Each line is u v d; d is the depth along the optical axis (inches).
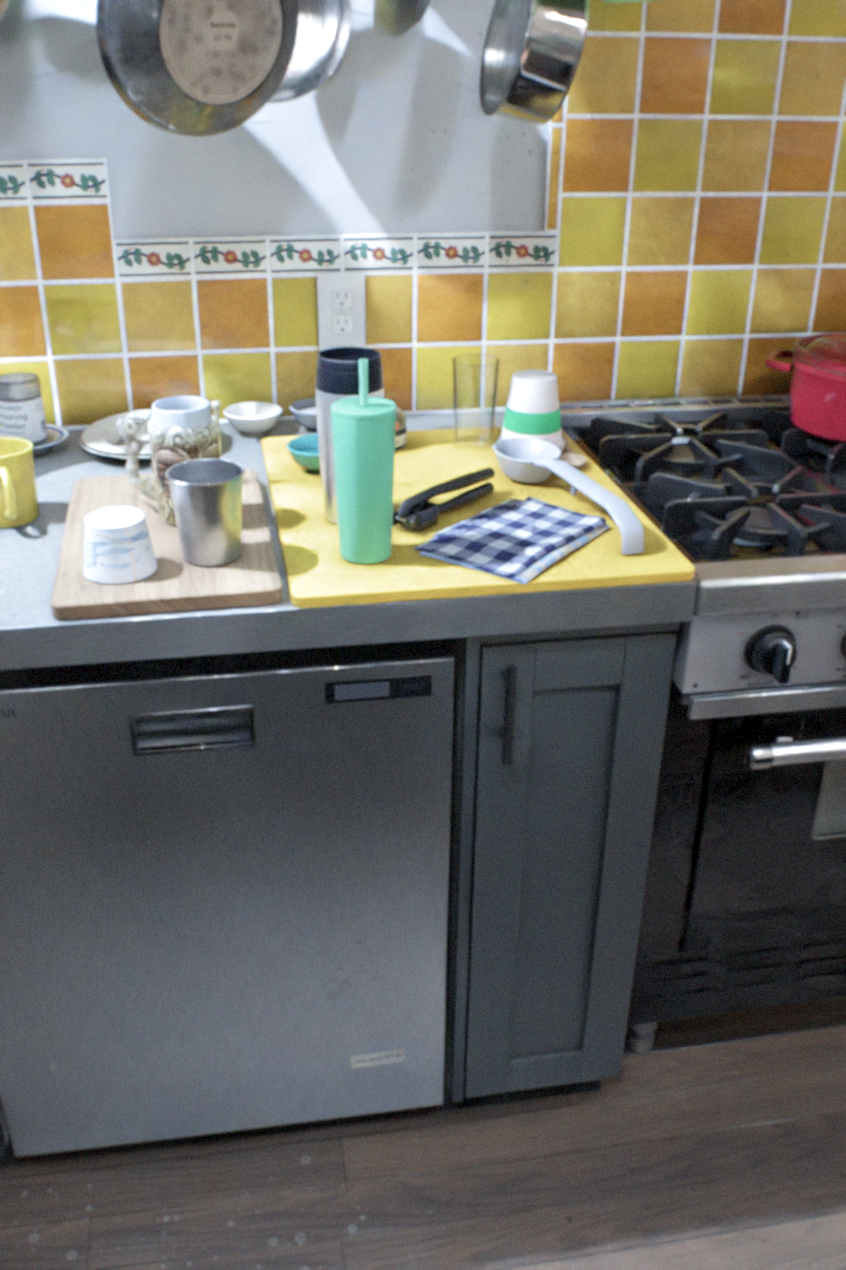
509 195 68.70
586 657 53.09
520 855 57.78
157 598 47.52
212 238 66.70
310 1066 62.11
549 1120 69.29
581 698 54.44
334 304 69.35
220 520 49.17
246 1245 61.76
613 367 74.30
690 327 73.89
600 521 54.69
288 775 53.31
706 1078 72.17
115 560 48.18
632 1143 67.85
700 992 68.73
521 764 55.22
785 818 62.72
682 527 58.73
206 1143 67.59
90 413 70.08
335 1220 63.18
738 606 52.01
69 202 64.51
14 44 60.76
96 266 66.27
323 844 55.44
